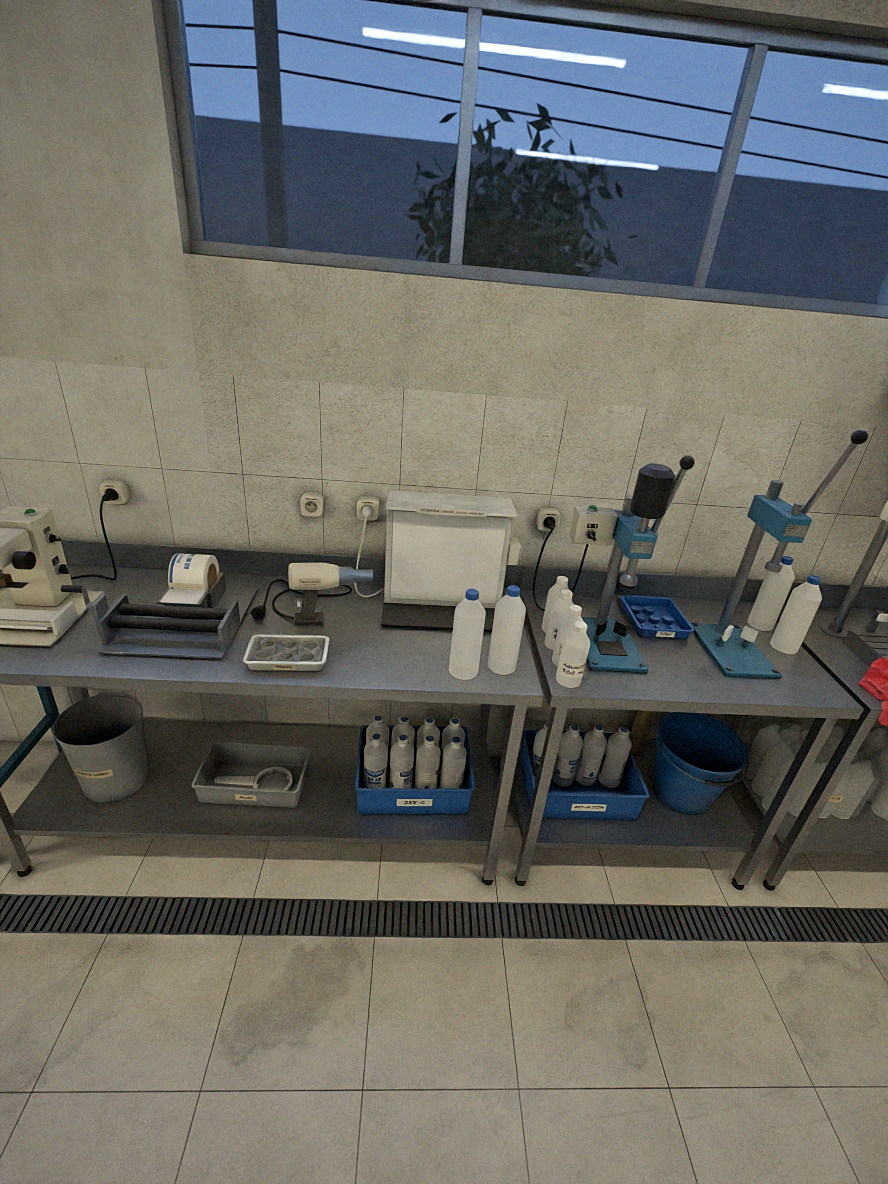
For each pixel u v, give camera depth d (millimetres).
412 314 1613
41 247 1505
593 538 1605
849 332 1676
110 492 1781
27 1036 1485
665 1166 1366
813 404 1776
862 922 1958
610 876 2024
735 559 2036
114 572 1801
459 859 2034
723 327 1658
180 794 1938
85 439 1753
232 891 1865
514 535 1961
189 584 1670
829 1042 1624
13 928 1712
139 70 1340
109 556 1902
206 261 1533
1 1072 1417
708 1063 1556
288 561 1934
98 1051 1470
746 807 2349
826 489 1917
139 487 1833
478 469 1842
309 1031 1545
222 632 1520
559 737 1631
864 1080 1551
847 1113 1485
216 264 1537
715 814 2051
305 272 1554
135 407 1711
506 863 2035
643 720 2184
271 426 1752
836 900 2014
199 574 1666
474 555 1767
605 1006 1658
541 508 1908
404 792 1880
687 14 1375
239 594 1811
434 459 1820
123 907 1792
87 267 1531
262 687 1469
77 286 1552
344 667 1550
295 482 1842
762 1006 1693
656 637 1807
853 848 1971
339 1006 1603
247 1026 1544
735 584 1754
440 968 1712
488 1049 1543
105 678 1438
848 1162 1400
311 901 1857
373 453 1804
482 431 1782
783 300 1692
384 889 1913
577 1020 1621
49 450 1765
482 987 1676
